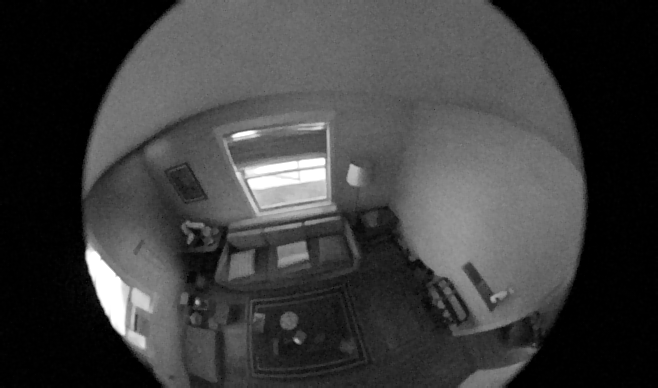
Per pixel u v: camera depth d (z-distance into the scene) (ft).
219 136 3.650
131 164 1.899
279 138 4.421
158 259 3.019
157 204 3.560
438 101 3.195
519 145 1.423
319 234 6.469
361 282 5.946
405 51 0.769
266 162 4.918
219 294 4.879
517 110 0.715
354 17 0.405
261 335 3.067
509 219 1.981
